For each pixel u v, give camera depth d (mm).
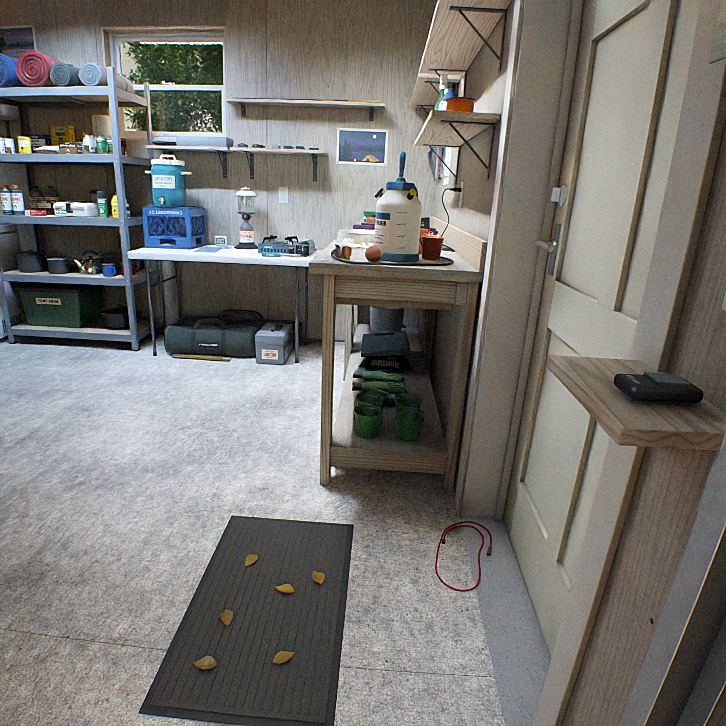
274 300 3809
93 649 1214
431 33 1759
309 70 3264
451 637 1315
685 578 368
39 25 3233
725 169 481
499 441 1714
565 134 1370
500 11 1493
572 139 1322
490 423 1692
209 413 2570
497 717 1101
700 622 392
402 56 3208
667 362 570
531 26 1295
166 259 3100
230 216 3614
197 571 1503
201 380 3000
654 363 580
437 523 1789
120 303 3879
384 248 1779
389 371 2743
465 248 1945
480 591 1476
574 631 745
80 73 2886
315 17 3155
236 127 3407
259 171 3499
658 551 562
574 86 1318
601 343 1093
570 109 1344
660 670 387
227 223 3632
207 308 3857
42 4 3187
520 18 1300
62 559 1509
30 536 1597
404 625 1348
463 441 1796
